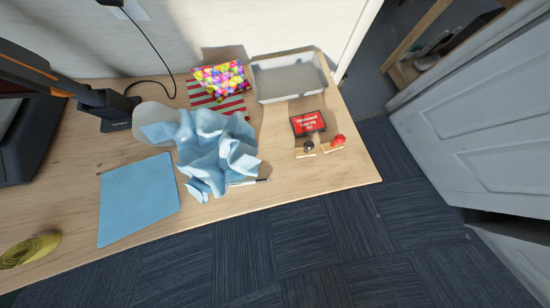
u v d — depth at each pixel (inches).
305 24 17.28
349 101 59.83
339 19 17.85
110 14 14.21
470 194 40.34
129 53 16.86
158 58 17.57
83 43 15.94
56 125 16.36
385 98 59.92
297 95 17.13
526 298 40.05
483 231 40.79
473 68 35.29
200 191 12.63
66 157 15.45
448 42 57.72
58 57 16.95
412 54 56.66
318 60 18.40
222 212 13.30
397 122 52.79
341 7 16.83
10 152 14.25
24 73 11.44
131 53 16.87
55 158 15.43
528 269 37.55
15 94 11.81
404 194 46.77
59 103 16.98
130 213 13.40
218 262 41.15
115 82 18.71
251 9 14.95
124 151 15.59
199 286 39.73
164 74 19.42
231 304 38.42
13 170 14.15
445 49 58.43
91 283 41.33
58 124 16.68
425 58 57.53
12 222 13.71
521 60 31.03
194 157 14.08
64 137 16.18
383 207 45.43
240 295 38.86
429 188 47.43
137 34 15.46
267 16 15.72
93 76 18.82
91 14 14.21
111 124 16.17
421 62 58.26
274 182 14.18
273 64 19.24
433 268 40.83
